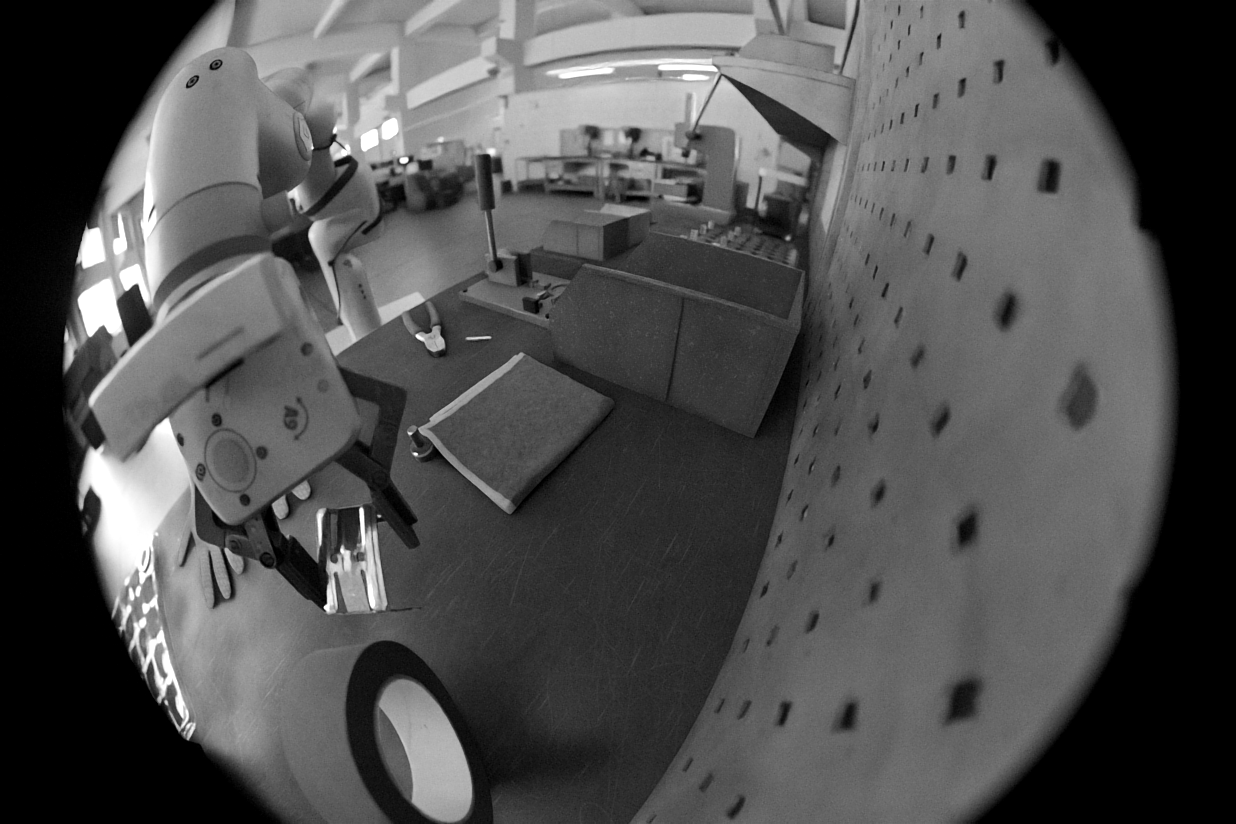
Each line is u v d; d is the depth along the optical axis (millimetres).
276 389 89
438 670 139
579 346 349
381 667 84
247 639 93
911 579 53
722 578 201
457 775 76
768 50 318
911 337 101
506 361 377
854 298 213
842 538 105
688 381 303
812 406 258
